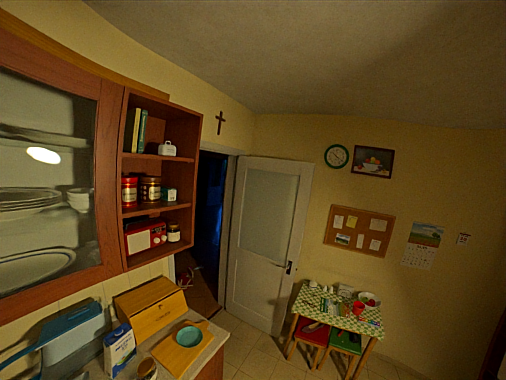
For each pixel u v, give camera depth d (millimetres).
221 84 1193
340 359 1447
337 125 1536
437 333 1237
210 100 1251
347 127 1499
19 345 546
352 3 423
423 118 1102
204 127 1262
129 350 604
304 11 480
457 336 1183
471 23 441
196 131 833
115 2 504
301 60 793
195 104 1134
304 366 1371
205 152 3673
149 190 725
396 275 1388
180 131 886
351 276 1577
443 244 1197
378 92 940
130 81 502
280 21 542
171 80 917
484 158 1040
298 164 1472
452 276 1171
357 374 1180
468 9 414
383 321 1442
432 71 620
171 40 676
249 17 535
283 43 676
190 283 2344
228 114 1477
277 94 1284
